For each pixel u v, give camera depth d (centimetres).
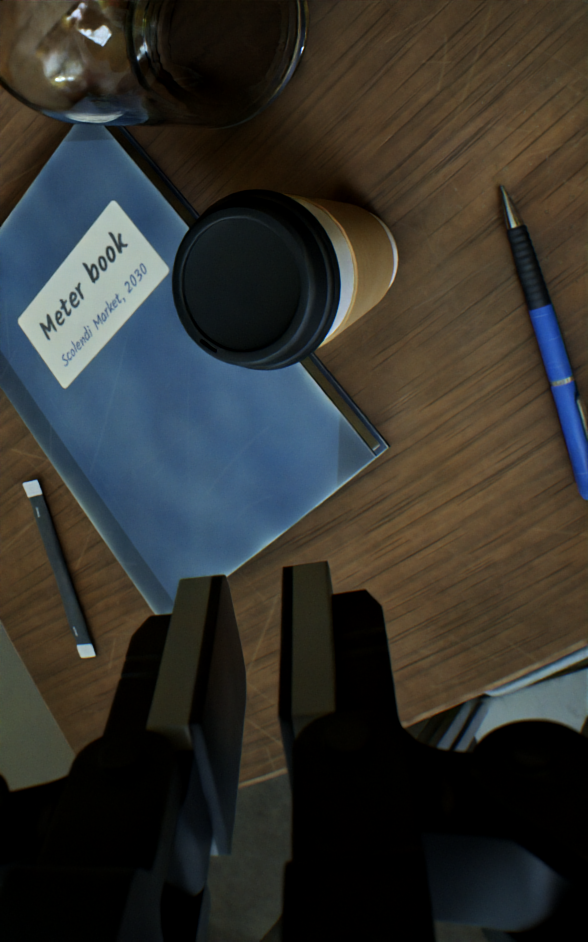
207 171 45.5
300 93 42.0
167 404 45.3
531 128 35.1
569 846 6.3
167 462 45.3
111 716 10.8
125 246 46.7
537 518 34.8
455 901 7.5
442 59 37.5
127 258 46.7
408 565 38.7
